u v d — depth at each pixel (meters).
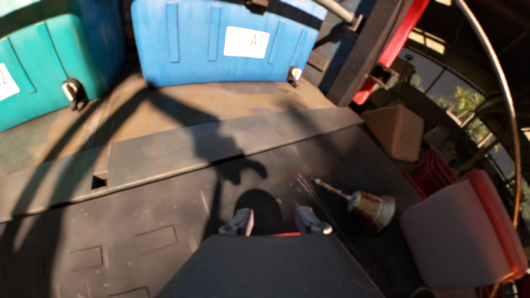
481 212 0.079
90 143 0.183
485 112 1.680
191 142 0.241
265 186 0.218
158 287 0.104
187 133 0.252
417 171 1.681
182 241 0.143
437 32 1.579
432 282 0.114
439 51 2.283
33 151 0.126
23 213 0.073
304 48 0.436
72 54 0.157
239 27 0.304
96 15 0.175
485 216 0.072
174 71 0.318
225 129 0.280
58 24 0.101
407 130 0.576
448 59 2.114
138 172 0.181
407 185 0.308
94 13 0.165
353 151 0.338
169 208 0.164
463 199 0.109
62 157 0.148
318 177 0.253
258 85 0.453
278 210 0.197
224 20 0.276
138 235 0.132
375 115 0.702
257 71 0.439
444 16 1.009
